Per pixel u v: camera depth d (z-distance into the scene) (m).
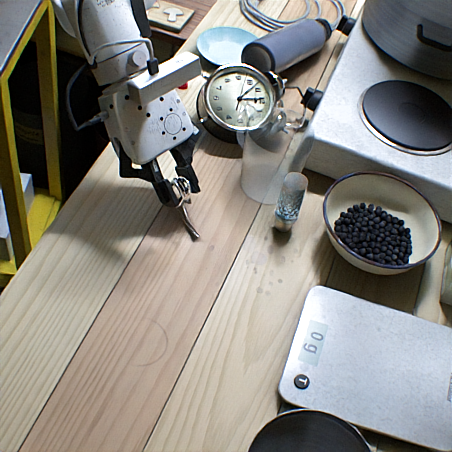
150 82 0.763
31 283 0.847
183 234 0.924
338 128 0.981
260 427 0.765
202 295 0.868
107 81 0.830
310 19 1.173
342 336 0.832
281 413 0.778
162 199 0.902
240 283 0.886
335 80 1.051
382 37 1.086
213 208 0.959
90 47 0.816
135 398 0.769
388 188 0.964
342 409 0.770
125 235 0.912
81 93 2.088
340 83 1.048
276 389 0.797
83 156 2.212
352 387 0.789
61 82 2.115
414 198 0.949
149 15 1.429
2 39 1.247
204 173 0.999
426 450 0.767
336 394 0.781
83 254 0.884
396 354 0.824
